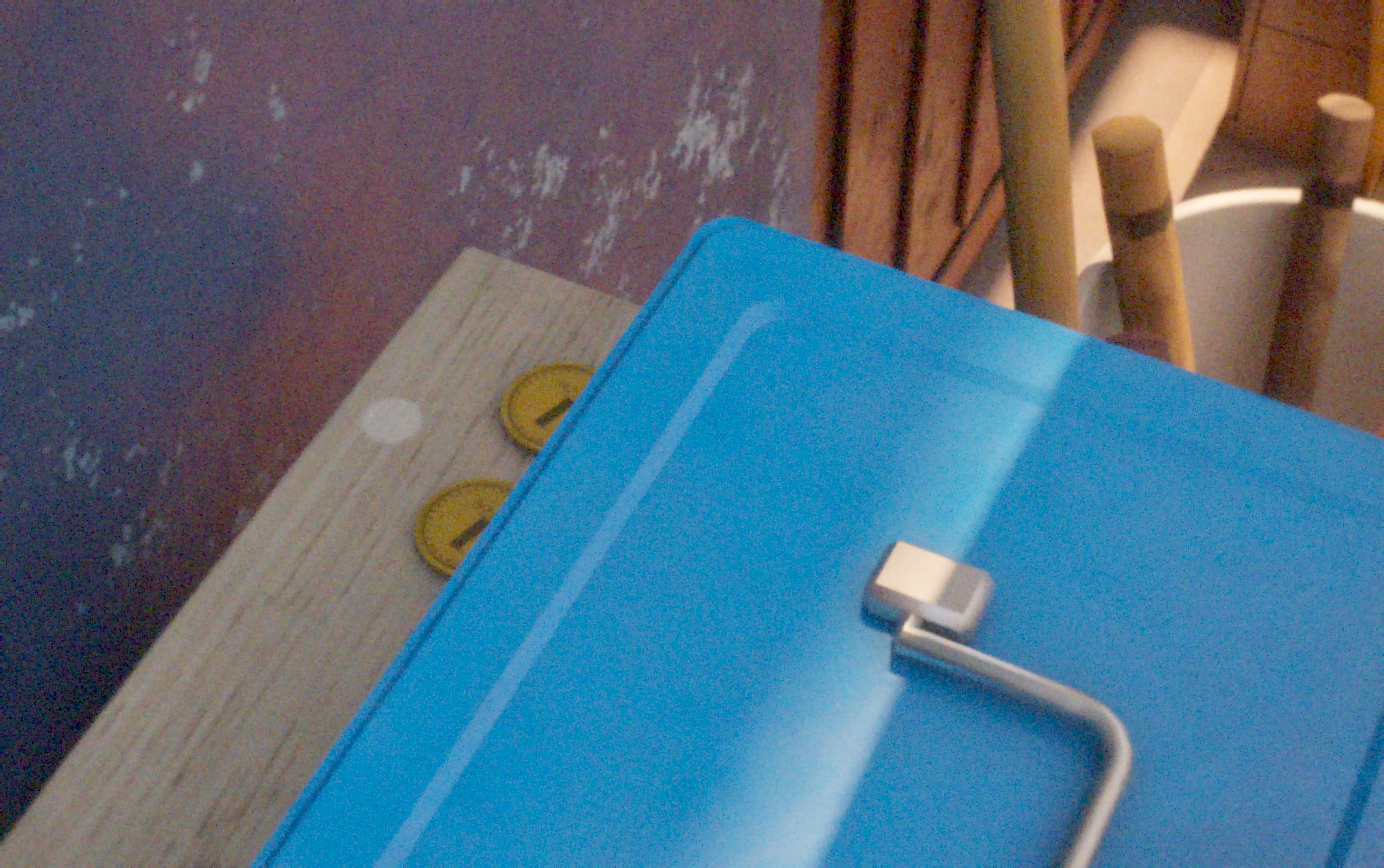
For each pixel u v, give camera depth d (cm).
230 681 50.5
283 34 53.2
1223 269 137.0
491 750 38.9
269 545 53.0
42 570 51.6
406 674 39.7
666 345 44.7
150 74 48.7
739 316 45.2
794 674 39.9
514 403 55.6
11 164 45.3
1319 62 167.3
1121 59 181.8
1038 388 44.1
